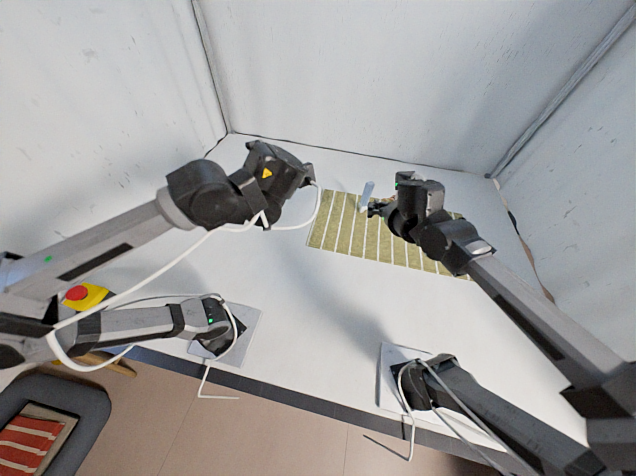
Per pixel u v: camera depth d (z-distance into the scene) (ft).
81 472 3.065
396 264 2.422
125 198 2.425
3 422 3.138
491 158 3.372
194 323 1.358
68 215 1.968
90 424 3.117
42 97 1.642
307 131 3.691
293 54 2.926
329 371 1.772
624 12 2.099
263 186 0.880
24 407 3.280
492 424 0.962
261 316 2.011
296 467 3.195
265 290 2.168
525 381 1.804
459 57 2.578
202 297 1.529
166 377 3.775
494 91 2.752
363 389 1.710
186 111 2.974
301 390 1.685
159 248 2.404
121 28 2.051
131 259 2.303
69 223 1.986
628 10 2.063
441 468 3.270
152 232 0.766
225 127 3.950
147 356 1.780
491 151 3.305
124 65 2.146
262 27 2.776
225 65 3.209
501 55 2.496
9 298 0.673
